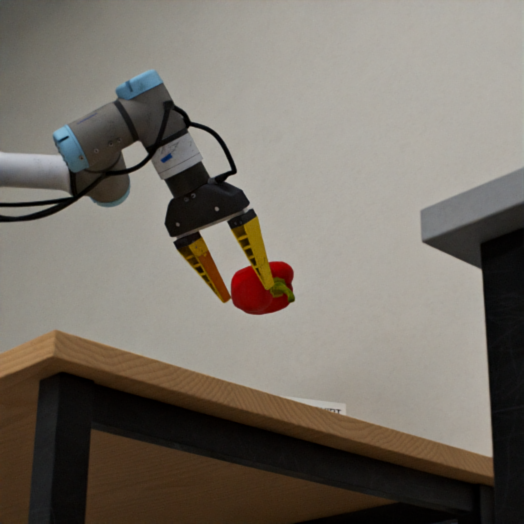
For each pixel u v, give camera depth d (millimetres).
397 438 1403
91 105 2778
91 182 1603
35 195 2852
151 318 2332
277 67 2271
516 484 770
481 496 1533
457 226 838
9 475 1534
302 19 2257
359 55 2098
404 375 1792
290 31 2275
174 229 1615
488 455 1630
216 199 1548
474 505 1531
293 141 2165
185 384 1199
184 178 1556
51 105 2934
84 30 2925
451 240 855
